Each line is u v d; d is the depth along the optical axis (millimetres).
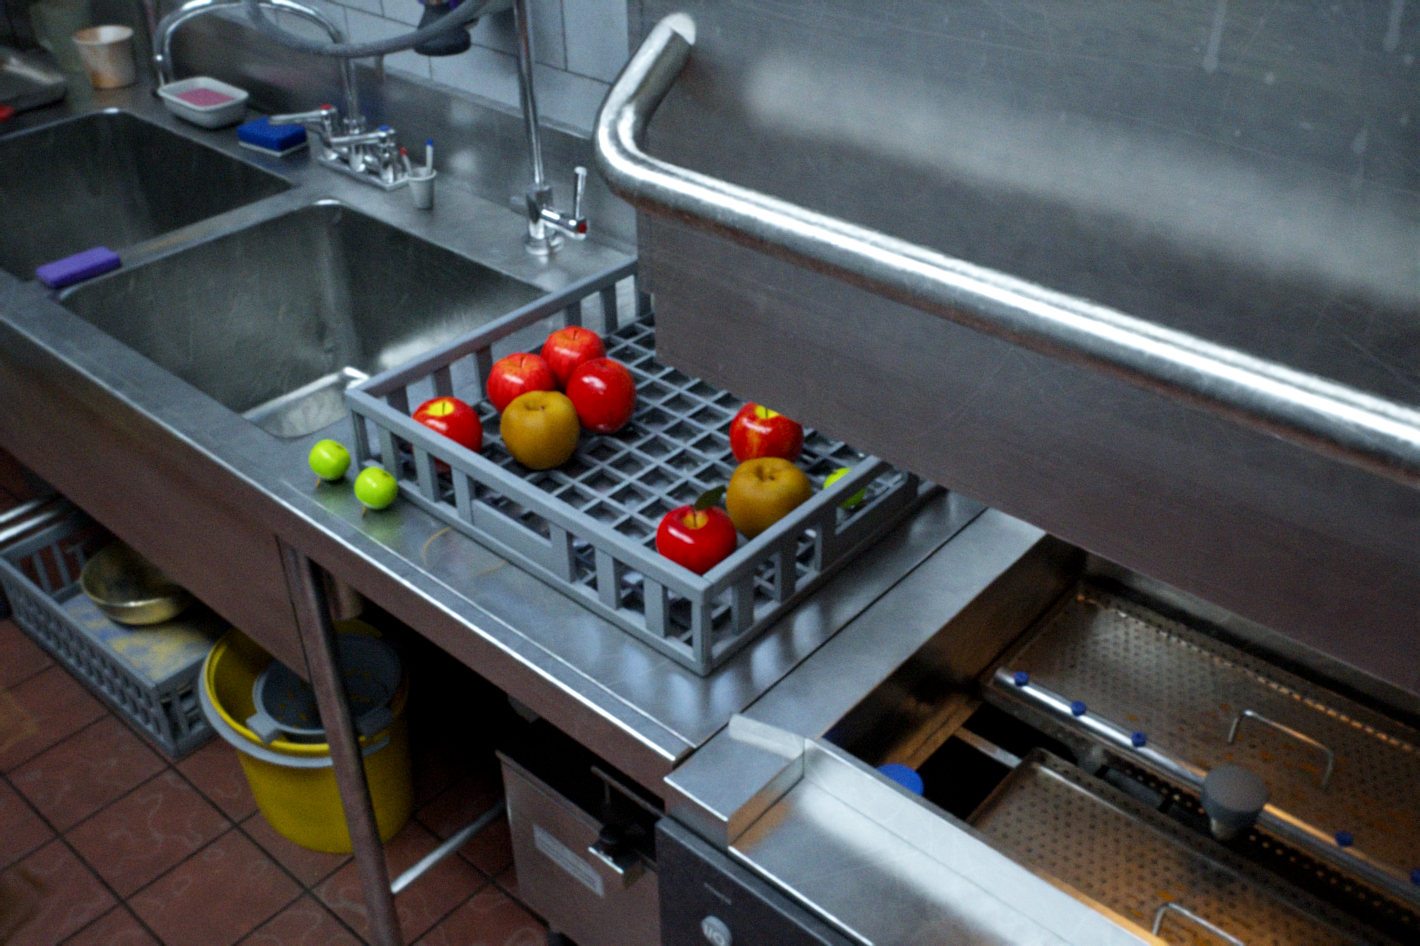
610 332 1675
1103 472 657
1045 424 668
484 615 1241
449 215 2015
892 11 624
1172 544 649
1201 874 1175
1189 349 517
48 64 2501
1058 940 993
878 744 1224
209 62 2453
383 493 1373
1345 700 1323
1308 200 534
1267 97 527
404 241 1987
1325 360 558
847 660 1201
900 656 1204
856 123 665
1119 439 643
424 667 2518
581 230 1847
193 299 1967
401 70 2107
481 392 1542
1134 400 628
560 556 1257
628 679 1183
